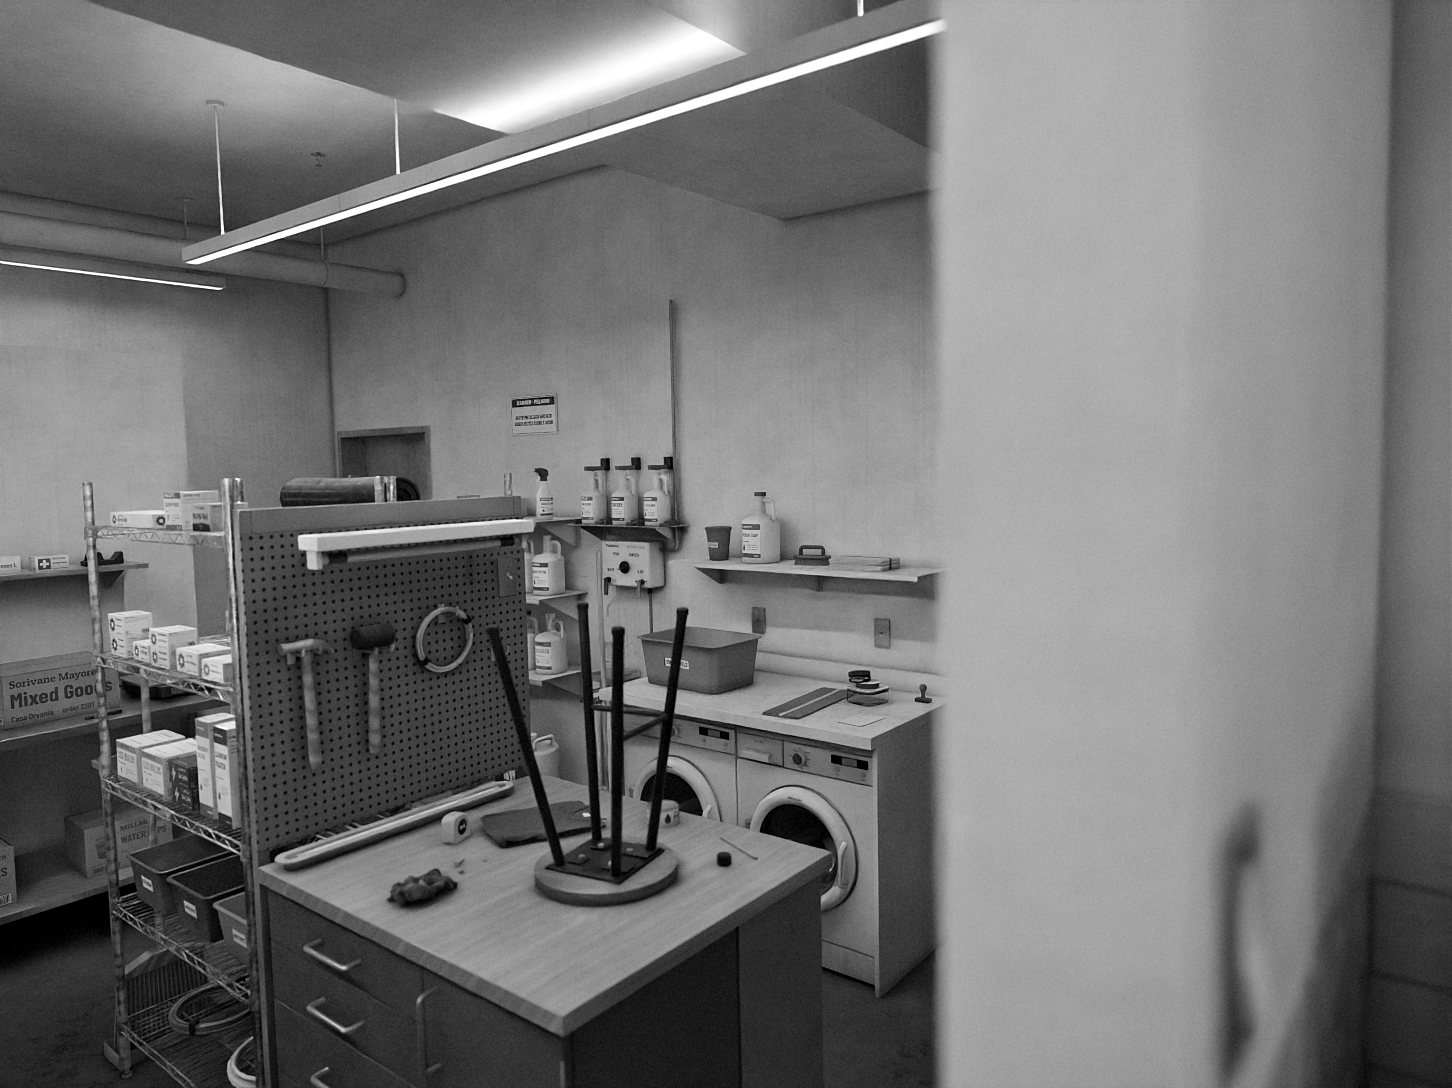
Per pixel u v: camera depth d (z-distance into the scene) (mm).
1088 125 380
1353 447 787
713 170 3406
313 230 5934
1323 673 683
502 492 5408
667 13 2209
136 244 4680
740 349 4330
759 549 4083
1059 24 384
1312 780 654
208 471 5814
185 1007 3066
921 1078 2927
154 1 2101
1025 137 395
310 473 6314
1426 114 951
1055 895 409
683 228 4484
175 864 3076
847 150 3217
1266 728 513
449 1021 1940
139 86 3674
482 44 2350
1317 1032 711
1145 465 375
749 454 4340
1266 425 490
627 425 4787
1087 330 385
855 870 3422
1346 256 719
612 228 4758
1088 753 397
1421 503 974
